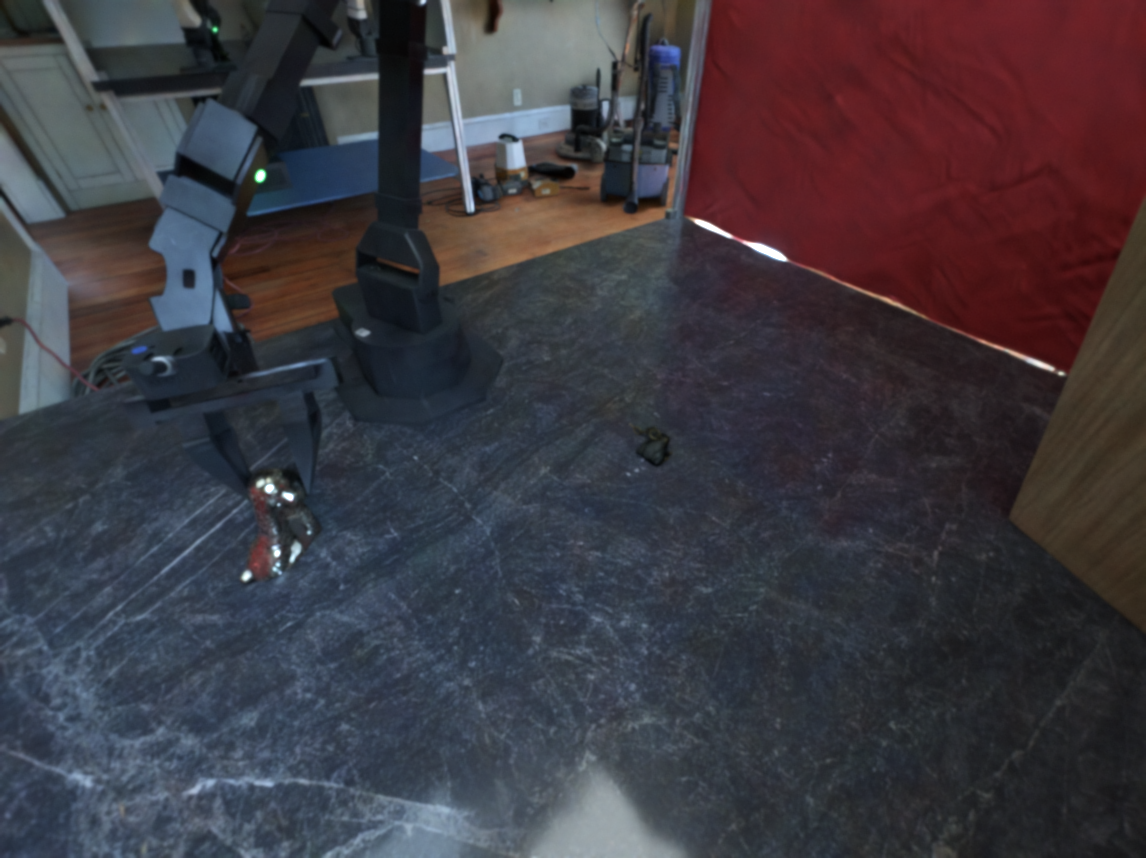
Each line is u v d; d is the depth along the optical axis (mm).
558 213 3108
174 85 1987
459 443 581
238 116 364
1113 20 538
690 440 590
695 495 530
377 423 602
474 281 869
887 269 824
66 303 2219
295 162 3009
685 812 333
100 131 2919
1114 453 400
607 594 446
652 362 703
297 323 2146
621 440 588
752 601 443
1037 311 692
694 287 865
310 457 438
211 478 537
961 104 665
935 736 368
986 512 519
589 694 385
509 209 3145
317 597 440
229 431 445
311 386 425
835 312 810
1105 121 572
